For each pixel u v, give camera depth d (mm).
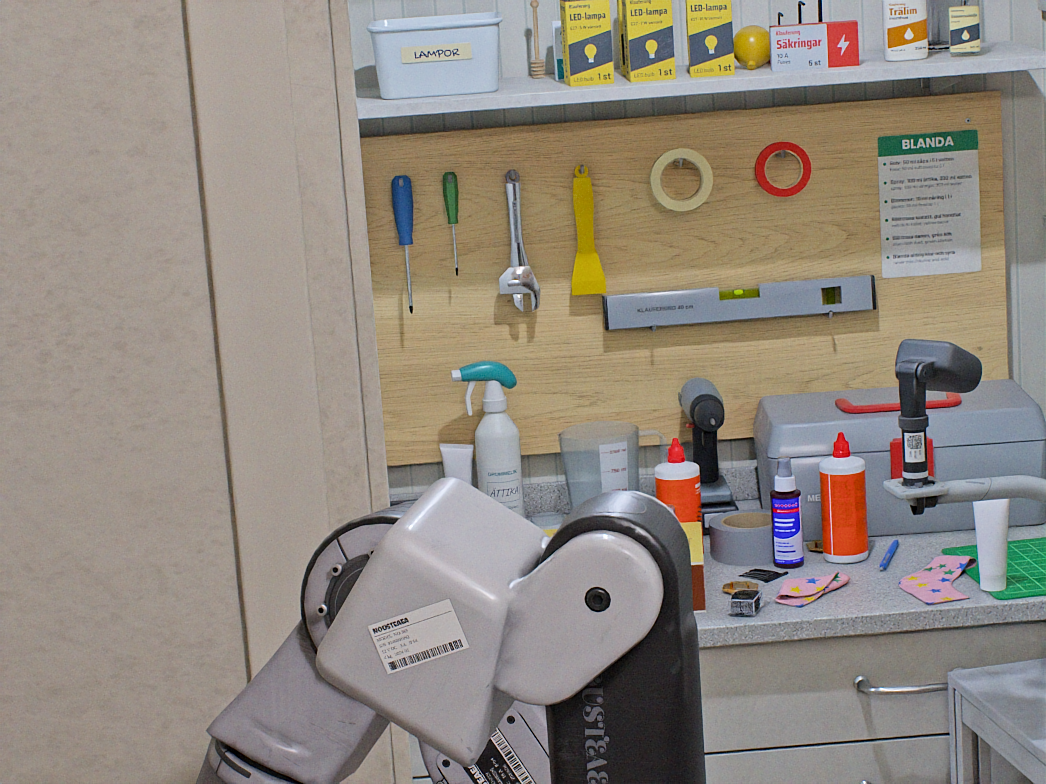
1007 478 2774
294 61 1529
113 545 1590
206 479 1584
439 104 3286
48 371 1564
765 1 3547
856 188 3581
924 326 3630
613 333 3610
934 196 3588
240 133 1526
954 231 3601
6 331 1557
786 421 3438
